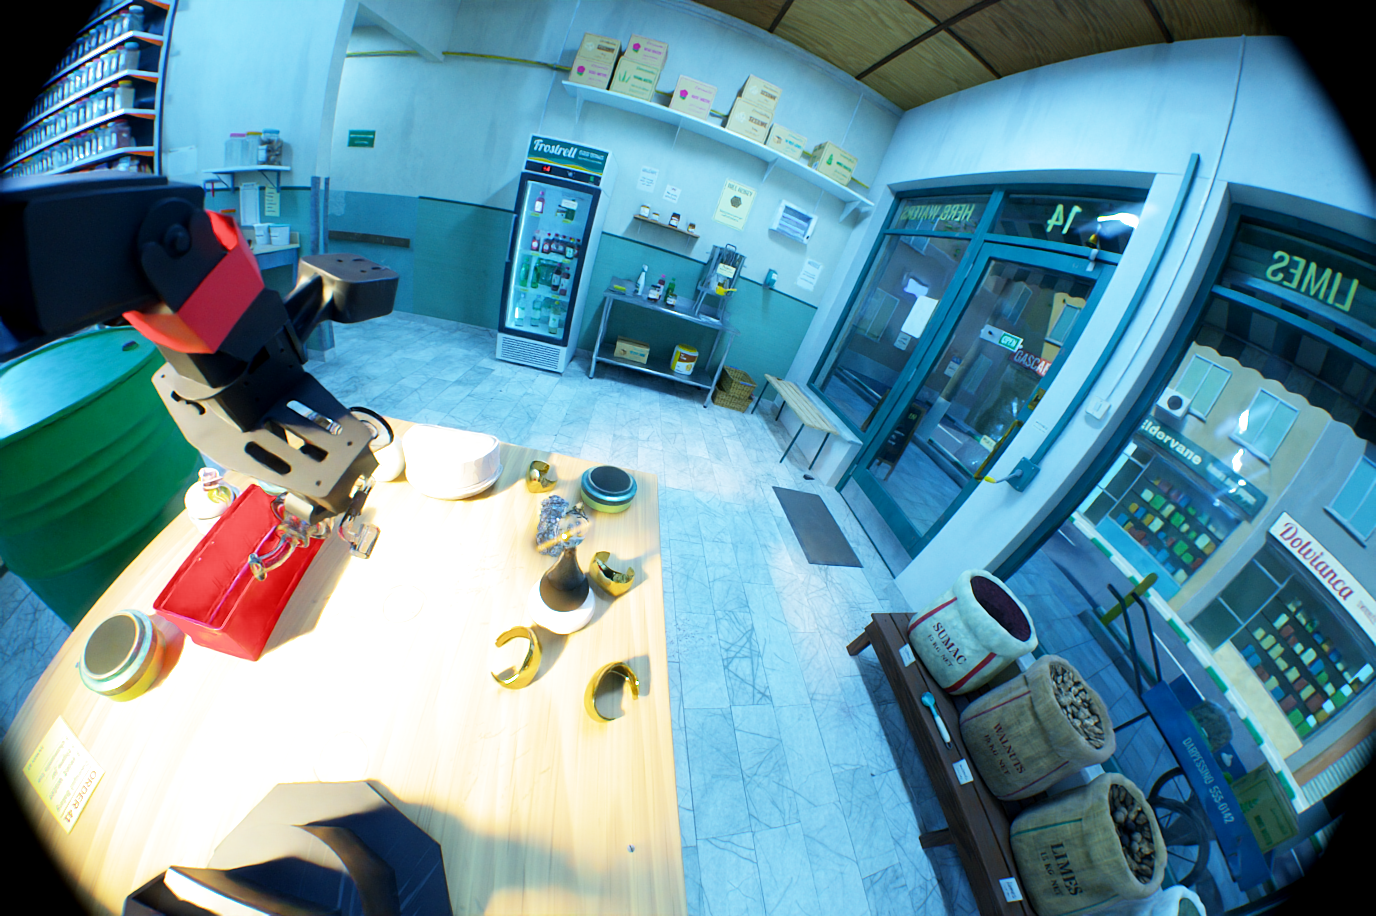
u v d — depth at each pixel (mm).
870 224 2594
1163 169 515
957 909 539
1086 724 626
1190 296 574
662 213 2667
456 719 264
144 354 288
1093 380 937
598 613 423
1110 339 861
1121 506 6598
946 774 774
